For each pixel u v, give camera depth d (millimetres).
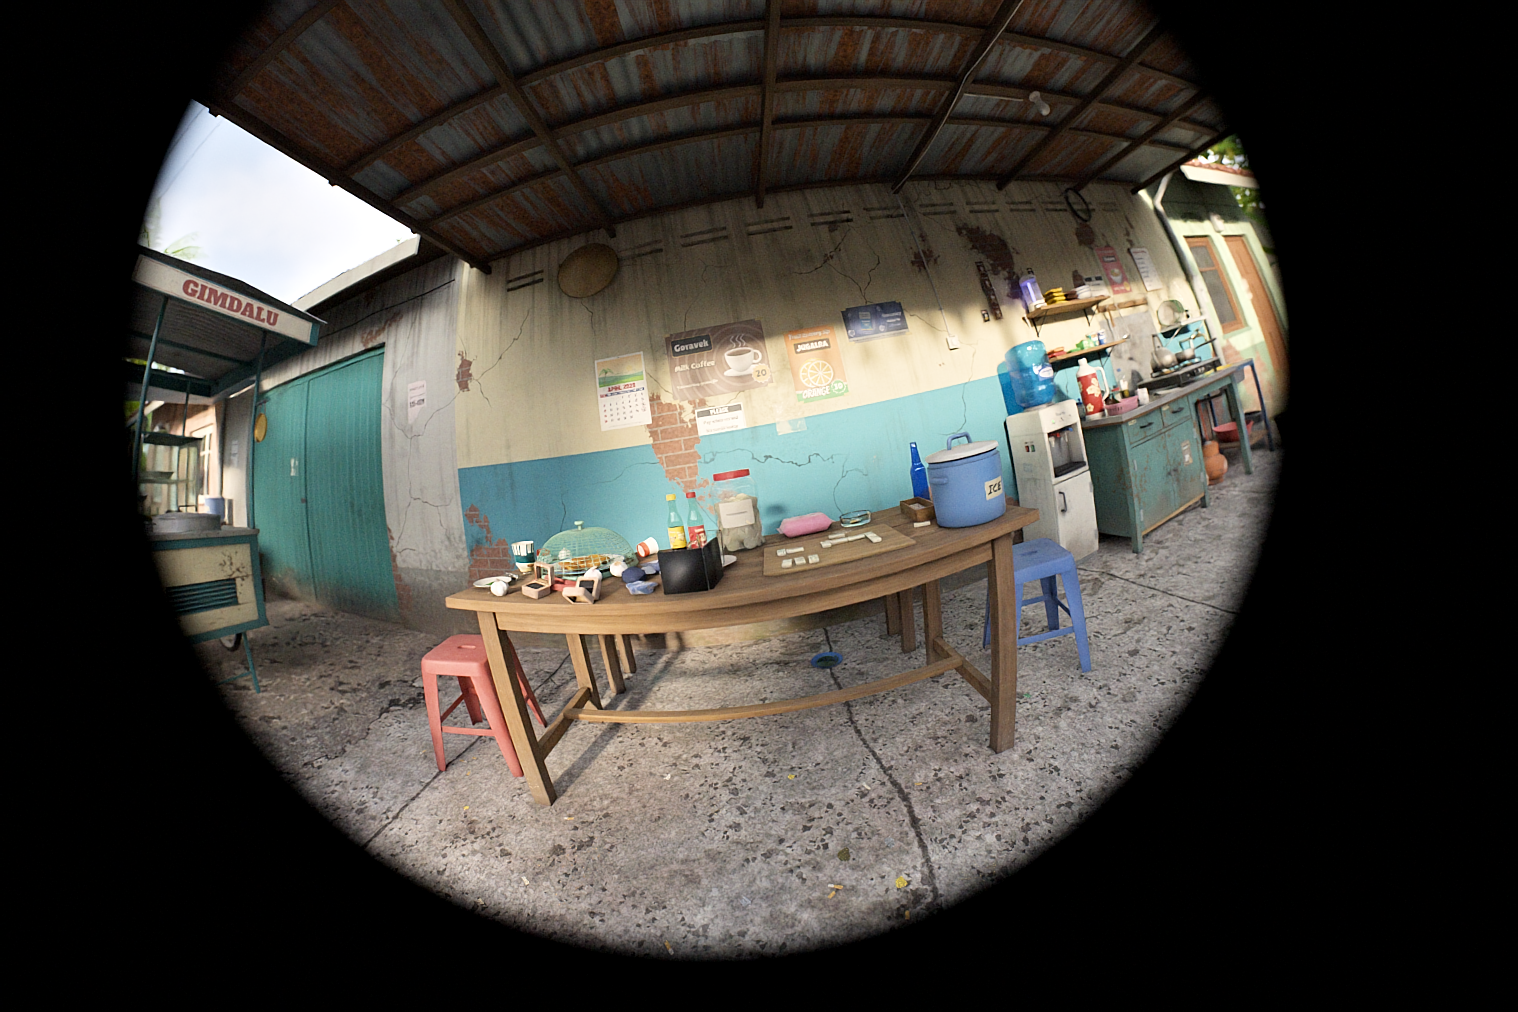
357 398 2485
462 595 827
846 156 1990
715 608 786
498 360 2303
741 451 2028
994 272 2090
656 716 926
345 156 1090
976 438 1891
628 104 1367
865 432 1978
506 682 766
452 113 1105
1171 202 2030
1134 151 1479
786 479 1972
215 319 1178
